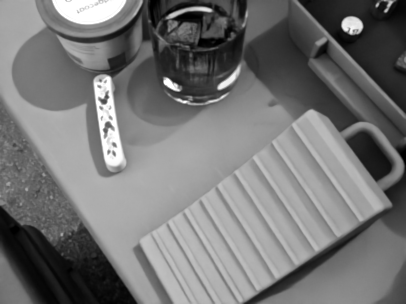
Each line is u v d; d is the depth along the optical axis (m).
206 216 0.441
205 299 0.432
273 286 0.454
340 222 0.390
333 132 0.410
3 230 0.631
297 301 0.450
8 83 0.517
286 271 0.411
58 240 1.221
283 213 0.413
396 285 0.456
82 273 1.196
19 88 0.516
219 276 0.432
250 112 0.510
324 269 0.460
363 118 0.462
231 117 0.508
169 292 0.438
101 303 1.174
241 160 0.493
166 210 0.476
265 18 0.547
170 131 0.502
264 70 0.526
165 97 0.514
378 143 0.443
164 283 0.440
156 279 0.455
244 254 0.426
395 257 0.464
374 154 0.497
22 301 0.593
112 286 1.187
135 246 0.464
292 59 0.531
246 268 0.422
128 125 0.504
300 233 0.406
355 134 0.448
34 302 0.593
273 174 0.417
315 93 0.518
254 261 0.422
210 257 0.436
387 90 0.486
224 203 0.436
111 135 0.474
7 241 0.622
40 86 0.517
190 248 0.442
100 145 0.496
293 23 0.504
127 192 0.481
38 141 0.498
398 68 0.490
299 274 0.458
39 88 0.516
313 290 0.453
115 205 0.477
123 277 0.460
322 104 0.514
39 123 0.503
